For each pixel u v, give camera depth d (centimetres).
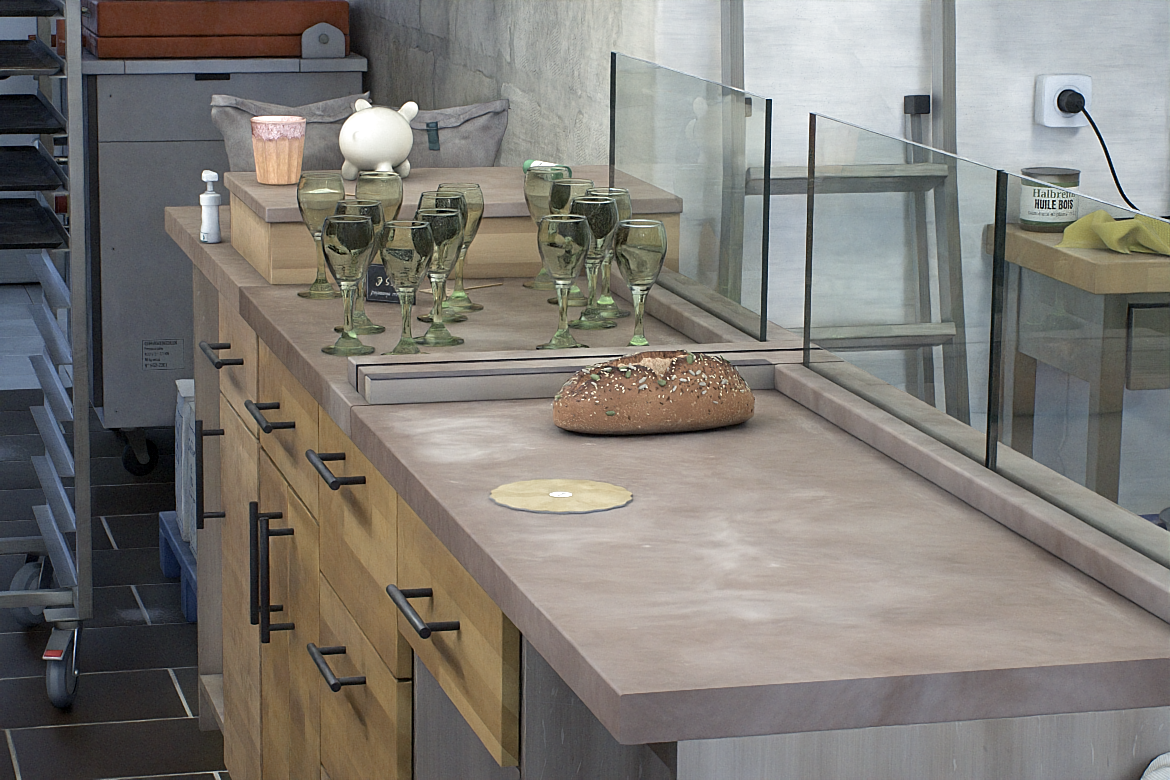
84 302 506.2
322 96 685.7
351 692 350.8
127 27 673.5
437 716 324.1
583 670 234.4
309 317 386.4
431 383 332.0
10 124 512.0
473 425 320.4
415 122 463.6
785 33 469.3
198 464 448.3
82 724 510.2
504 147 567.2
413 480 297.4
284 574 397.0
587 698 233.6
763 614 246.6
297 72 683.1
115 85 673.0
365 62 685.5
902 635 240.9
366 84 702.0
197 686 532.5
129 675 538.6
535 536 272.0
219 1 678.5
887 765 230.6
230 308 437.3
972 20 477.2
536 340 371.8
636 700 224.4
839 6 470.8
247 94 681.1
